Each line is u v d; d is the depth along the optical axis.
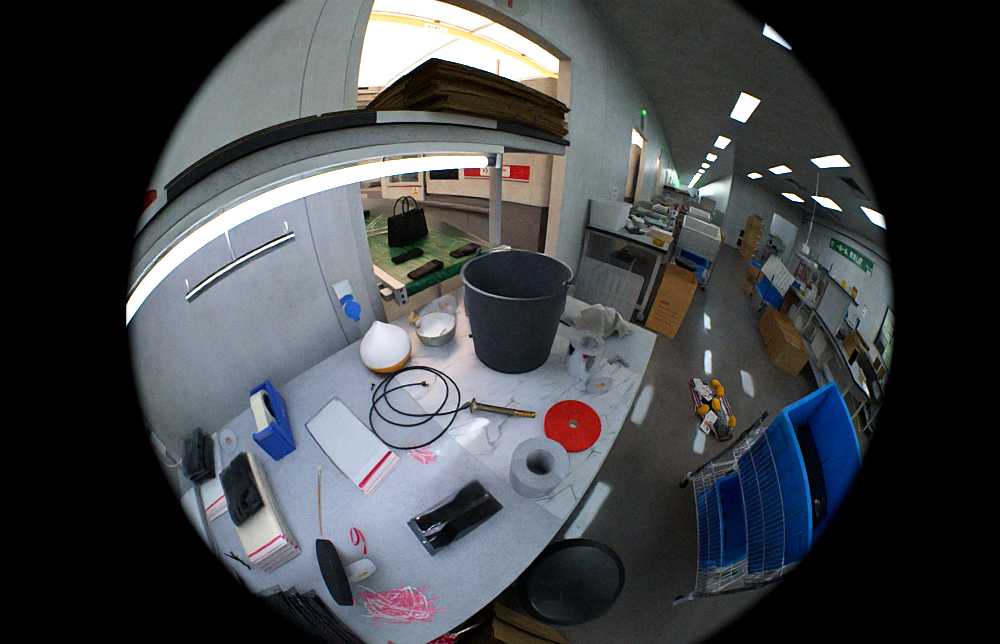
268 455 0.320
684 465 0.976
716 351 1.810
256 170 0.154
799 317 1.852
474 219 2.516
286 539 0.154
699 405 1.317
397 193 3.200
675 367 1.668
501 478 0.423
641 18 0.642
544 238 2.195
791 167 1.686
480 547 0.293
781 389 1.252
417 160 0.382
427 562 0.250
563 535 0.758
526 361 0.643
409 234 1.234
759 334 2.035
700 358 1.741
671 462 1.014
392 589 0.176
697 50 0.724
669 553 0.550
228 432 0.265
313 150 0.218
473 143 0.449
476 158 0.487
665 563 0.506
